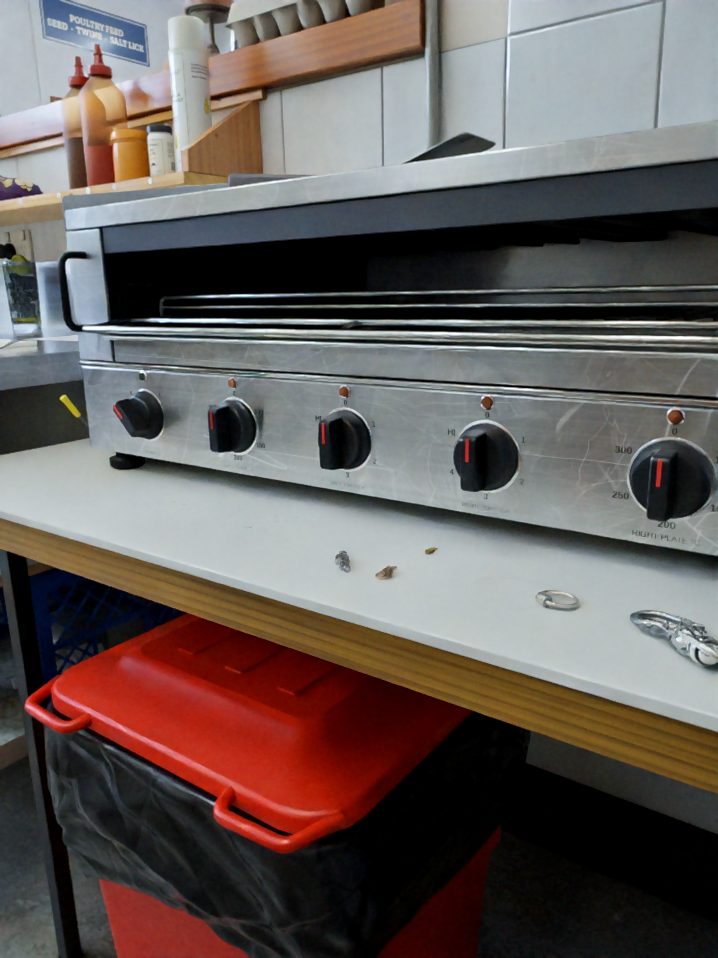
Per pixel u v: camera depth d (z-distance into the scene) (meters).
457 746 0.710
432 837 0.678
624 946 1.133
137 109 1.501
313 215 0.645
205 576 0.563
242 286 0.997
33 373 1.015
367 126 1.231
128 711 0.721
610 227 0.734
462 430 0.598
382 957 0.692
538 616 0.467
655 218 0.657
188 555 0.591
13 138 1.766
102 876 0.792
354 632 0.492
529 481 0.574
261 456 0.740
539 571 0.540
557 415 0.549
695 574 0.528
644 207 0.488
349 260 1.174
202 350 0.760
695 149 0.460
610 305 0.555
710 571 0.533
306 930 0.595
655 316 0.565
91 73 1.403
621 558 0.562
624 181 0.491
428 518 0.670
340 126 1.262
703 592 0.497
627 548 0.582
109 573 0.650
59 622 1.289
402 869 0.639
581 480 0.549
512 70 1.073
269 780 0.615
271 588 0.523
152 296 0.882
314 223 0.646
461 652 0.437
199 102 1.284
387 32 1.145
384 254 1.186
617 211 0.498
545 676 0.407
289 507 0.714
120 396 0.854
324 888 0.576
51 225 1.796
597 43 0.999
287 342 0.673
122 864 0.750
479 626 0.455
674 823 1.176
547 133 1.063
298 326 1.097
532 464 0.569
